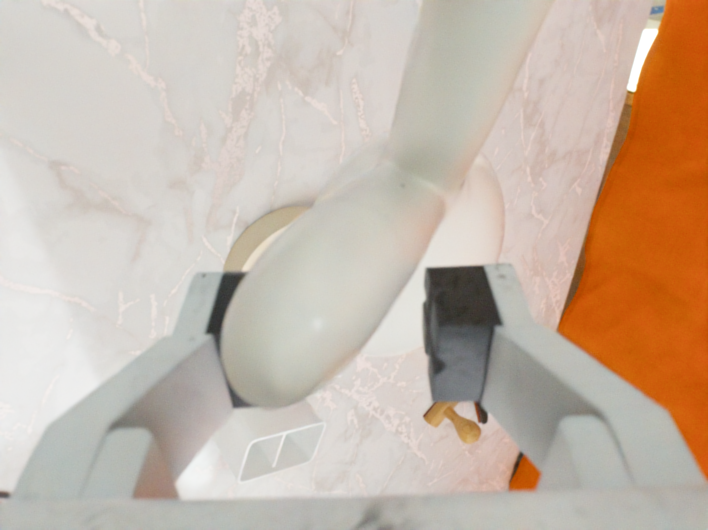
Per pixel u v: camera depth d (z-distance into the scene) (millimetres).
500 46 63
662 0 1896
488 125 82
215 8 321
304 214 72
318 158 423
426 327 94
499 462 1052
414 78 75
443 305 82
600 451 59
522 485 1138
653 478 57
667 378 751
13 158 297
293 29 357
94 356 392
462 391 87
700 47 583
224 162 377
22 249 325
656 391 770
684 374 735
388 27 401
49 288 347
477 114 76
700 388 719
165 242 381
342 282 61
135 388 69
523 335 76
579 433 61
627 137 698
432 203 94
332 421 624
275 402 59
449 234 116
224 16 327
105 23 291
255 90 363
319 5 360
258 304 57
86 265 354
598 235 761
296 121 395
